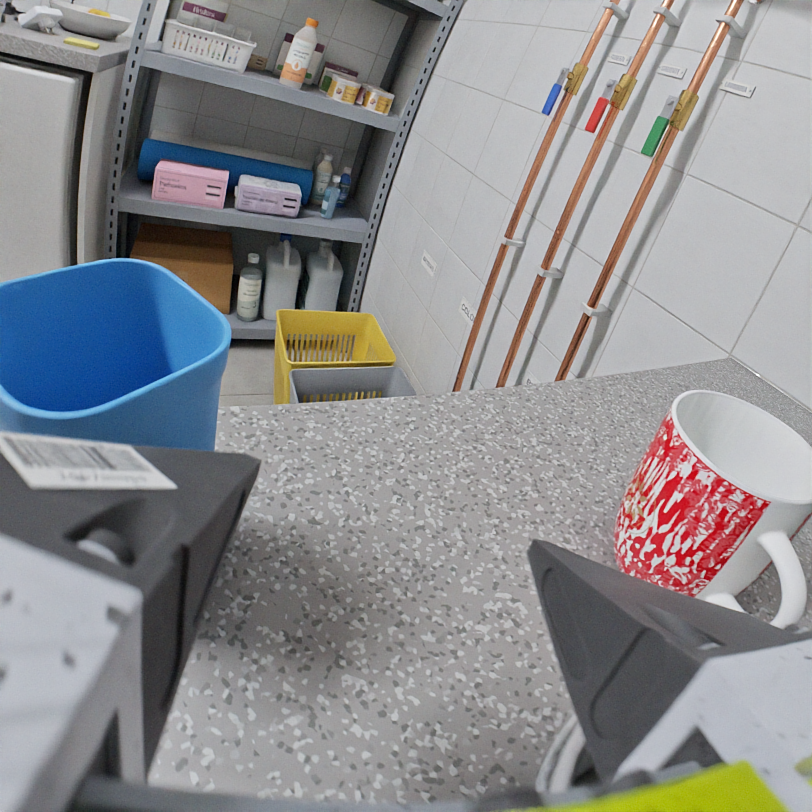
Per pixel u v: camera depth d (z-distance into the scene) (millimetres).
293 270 1255
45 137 411
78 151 523
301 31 942
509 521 198
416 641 119
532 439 269
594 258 779
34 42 327
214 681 64
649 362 697
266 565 109
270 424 166
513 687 120
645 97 744
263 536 118
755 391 530
